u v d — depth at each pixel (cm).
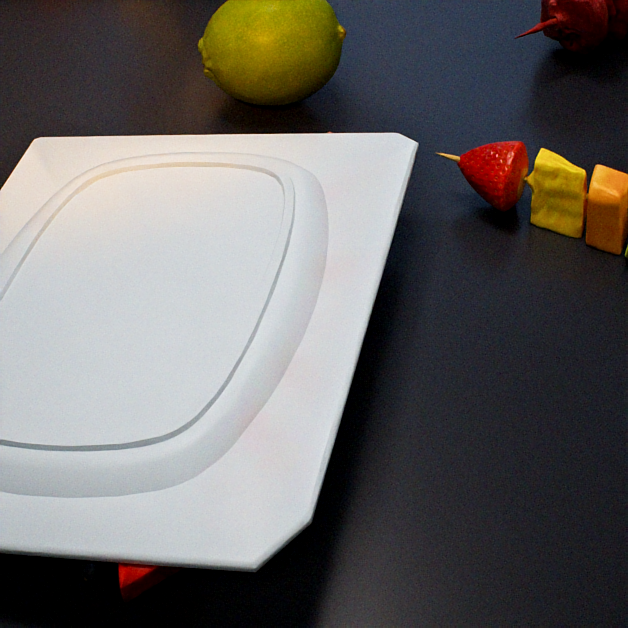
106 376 54.8
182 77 78.6
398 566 53.9
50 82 77.8
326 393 53.8
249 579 53.2
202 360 54.8
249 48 72.5
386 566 53.9
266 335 55.6
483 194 69.0
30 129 74.4
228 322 56.5
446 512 56.0
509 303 65.4
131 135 74.3
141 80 78.2
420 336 63.6
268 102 74.9
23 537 49.8
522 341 63.6
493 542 54.9
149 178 65.8
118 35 81.7
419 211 70.3
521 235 69.2
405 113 76.7
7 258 62.1
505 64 80.8
